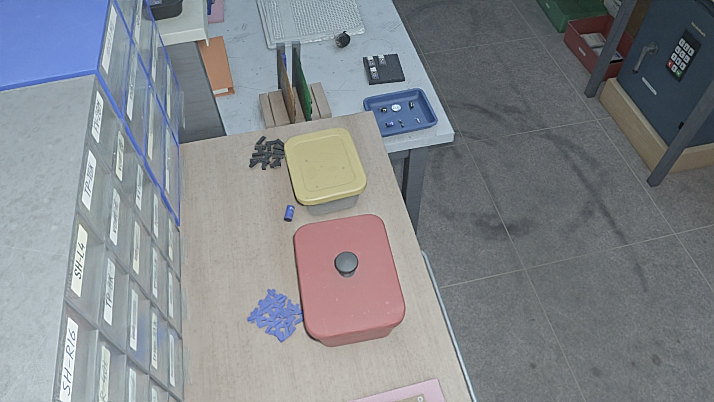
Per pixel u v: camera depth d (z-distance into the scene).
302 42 1.247
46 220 0.335
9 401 0.263
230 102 1.128
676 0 1.690
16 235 0.328
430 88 1.144
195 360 0.659
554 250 1.762
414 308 0.699
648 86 1.918
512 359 1.535
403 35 1.264
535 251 1.761
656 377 1.489
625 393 1.464
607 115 2.156
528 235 1.801
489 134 2.097
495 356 1.542
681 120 1.783
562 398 1.462
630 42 2.324
